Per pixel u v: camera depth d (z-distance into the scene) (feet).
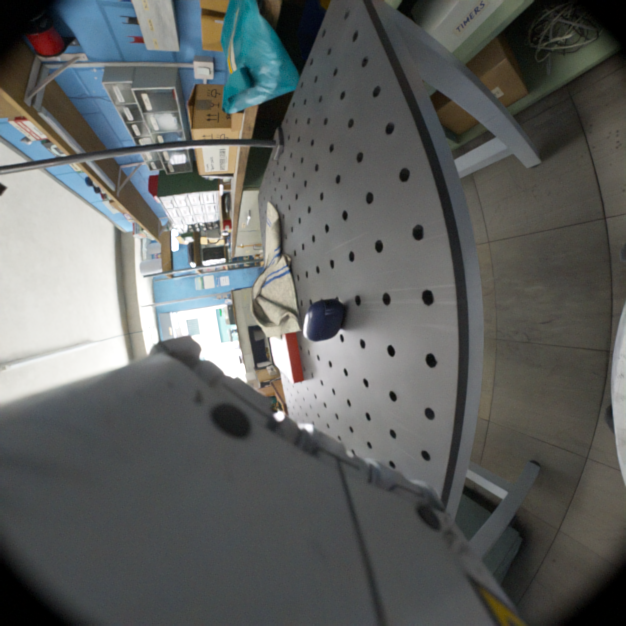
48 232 3.785
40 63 0.839
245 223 4.136
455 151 2.247
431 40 0.558
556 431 1.478
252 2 0.524
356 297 0.815
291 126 1.113
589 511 1.018
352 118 0.594
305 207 1.114
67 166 2.194
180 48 1.318
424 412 0.532
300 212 1.193
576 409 1.312
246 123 1.452
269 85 1.038
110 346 7.025
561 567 1.085
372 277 0.694
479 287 0.523
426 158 0.396
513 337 2.055
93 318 6.046
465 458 0.552
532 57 0.910
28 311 3.105
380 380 0.726
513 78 0.968
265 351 13.819
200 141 1.121
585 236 1.167
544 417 1.630
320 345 1.214
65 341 4.341
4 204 2.383
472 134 1.745
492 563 1.304
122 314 8.587
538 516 1.469
